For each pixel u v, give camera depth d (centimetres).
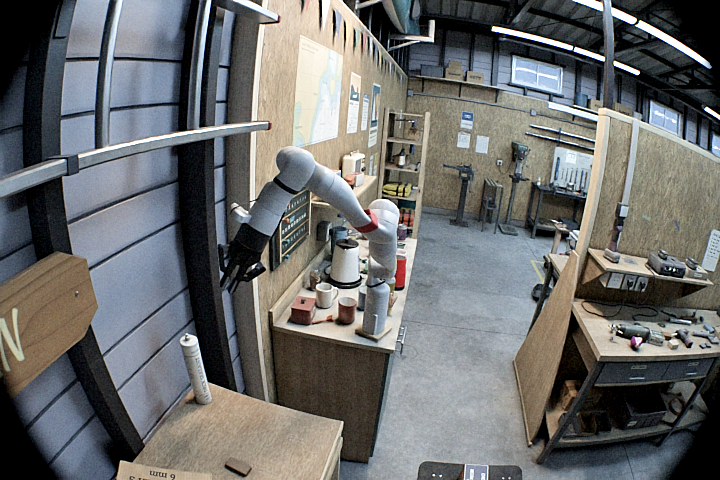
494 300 363.0
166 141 59.8
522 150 538.4
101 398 53.9
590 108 503.1
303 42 133.2
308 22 133.0
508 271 436.4
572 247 401.4
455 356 272.2
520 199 615.0
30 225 42.0
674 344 124.4
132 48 59.2
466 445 184.9
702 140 467.5
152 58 67.7
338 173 183.2
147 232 80.8
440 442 188.2
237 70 103.0
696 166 137.6
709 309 160.5
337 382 152.9
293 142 145.9
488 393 230.1
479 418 206.8
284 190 76.9
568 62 515.1
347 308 150.5
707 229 146.3
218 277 103.1
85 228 58.4
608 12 126.7
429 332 303.5
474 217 645.1
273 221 78.3
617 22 333.2
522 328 312.3
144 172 76.0
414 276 406.7
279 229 138.8
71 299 45.3
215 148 106.8
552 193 540.5
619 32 326.3
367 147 310.0
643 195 155.3
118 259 70.5
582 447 168.7
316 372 153.2
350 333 147.7
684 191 145.6
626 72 477.5
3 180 24.6
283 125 133.1
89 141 55.2
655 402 158.7
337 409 159.3
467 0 414.5
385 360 143.6
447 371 254.3
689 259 141.3
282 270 156.3
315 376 154.3
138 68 63.7
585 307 171.8
